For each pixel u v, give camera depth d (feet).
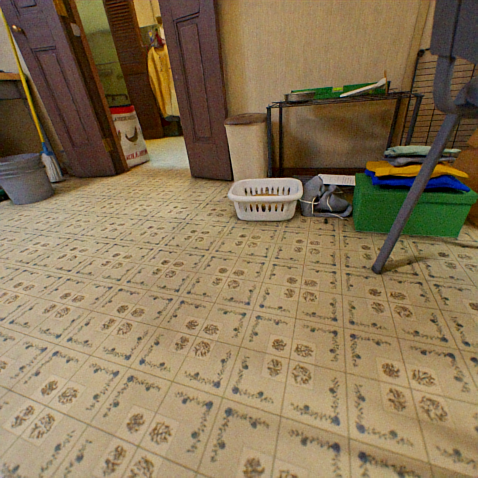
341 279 2.391
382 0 3.485
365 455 1.259
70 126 5.972
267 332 1.948
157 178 6.027
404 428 1.340
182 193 4.931
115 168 6.575
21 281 2.838
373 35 3.700
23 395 1.690
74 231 3.860
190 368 1.749
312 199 3.567
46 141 6.582
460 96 1.684
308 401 1.498
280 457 1.283
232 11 4.086
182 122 5.164
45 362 1.897
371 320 1.956
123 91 14.524
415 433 1.317
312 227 3.306
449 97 1.484
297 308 2.130
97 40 13.469
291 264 2.662
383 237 2.948
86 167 6.483
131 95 11.240
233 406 1.512
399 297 2.132
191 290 2.449
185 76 4.649
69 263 3.077
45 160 6.218
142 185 5.638
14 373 1.840
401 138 4.048
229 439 1.370
